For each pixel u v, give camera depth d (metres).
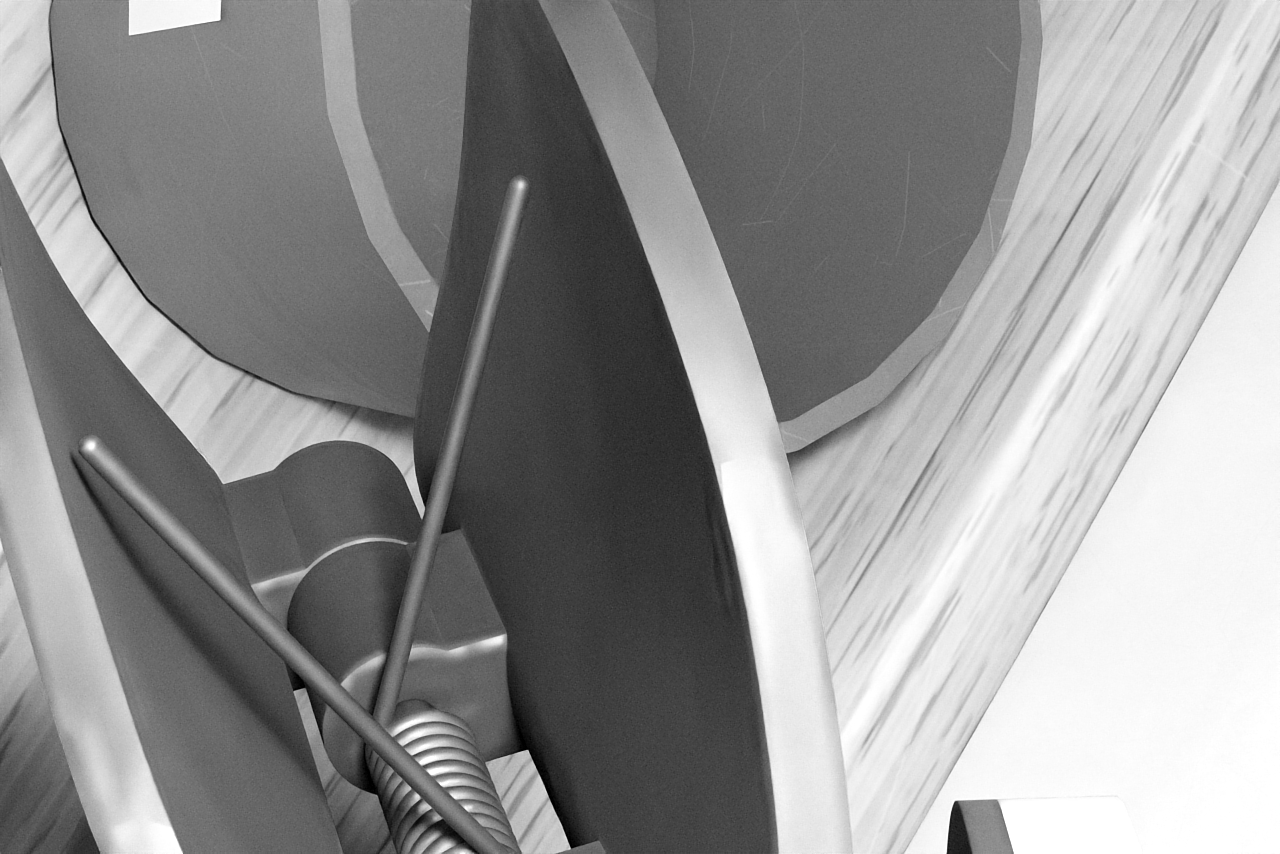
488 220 0.123
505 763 0.300
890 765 0.270
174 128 0.250
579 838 0.110
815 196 0.290
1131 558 0.282
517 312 0.119
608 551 0.106
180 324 0.281
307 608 0.126
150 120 0.254
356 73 0.292
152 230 0.265
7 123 0.273
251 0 0.233
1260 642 0.262
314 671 0.102
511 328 0.120
